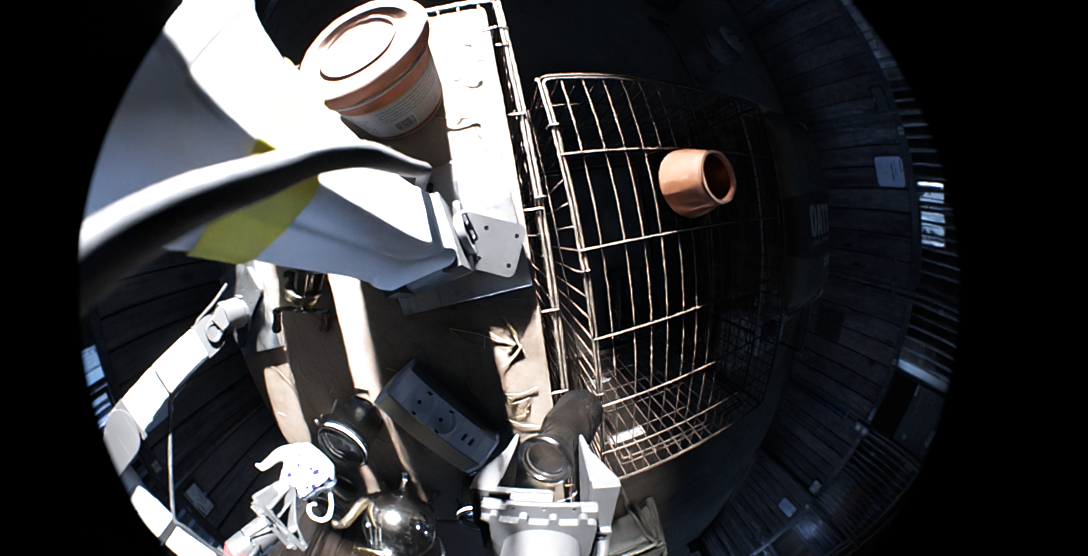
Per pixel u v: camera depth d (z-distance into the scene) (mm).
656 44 896
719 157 276
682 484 1691
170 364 98
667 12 811
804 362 1343
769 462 1525
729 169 278
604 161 1057
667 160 336
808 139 347
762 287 578
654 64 934
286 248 59
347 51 134
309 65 129
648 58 924
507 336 360
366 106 182
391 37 137
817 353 1184
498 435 386
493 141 303
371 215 82
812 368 1227
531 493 136
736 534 1602
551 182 1051
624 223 1109
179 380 108
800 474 1000
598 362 419
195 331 163
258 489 652
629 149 345
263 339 325
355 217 73
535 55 913
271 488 205
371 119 213
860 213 563
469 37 258
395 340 351
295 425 379
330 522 1080
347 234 77
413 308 334
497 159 301
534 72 938
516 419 393
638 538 1010
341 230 72
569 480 572
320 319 335
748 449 1752
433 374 366
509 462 176
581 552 111
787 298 522
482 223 308
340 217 66
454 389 374
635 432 672
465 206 312
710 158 304
